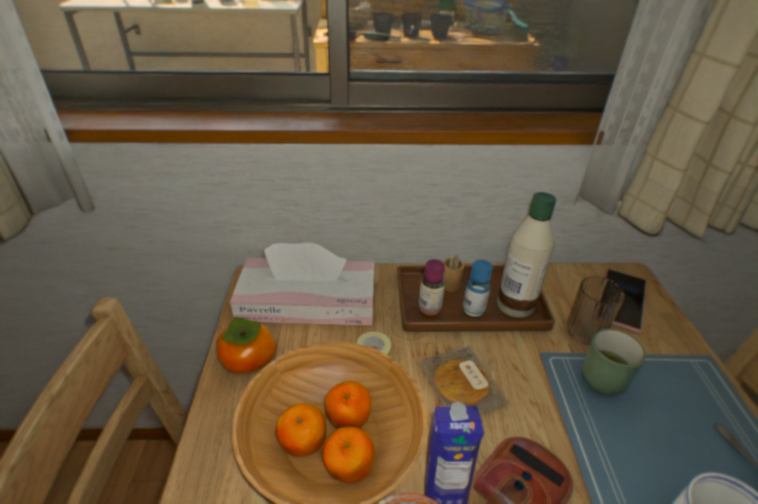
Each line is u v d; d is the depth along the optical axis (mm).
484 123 861
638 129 780
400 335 795
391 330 804
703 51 688
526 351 772
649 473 608
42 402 575
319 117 870
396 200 941
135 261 1016
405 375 652
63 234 968
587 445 638
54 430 588
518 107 922
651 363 752
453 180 917
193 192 917
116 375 1243
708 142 778
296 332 796
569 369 739
